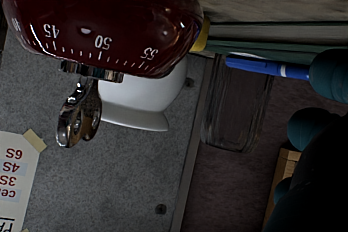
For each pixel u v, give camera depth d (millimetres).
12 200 651
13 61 628
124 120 467
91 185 687
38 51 185
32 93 641
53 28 172
